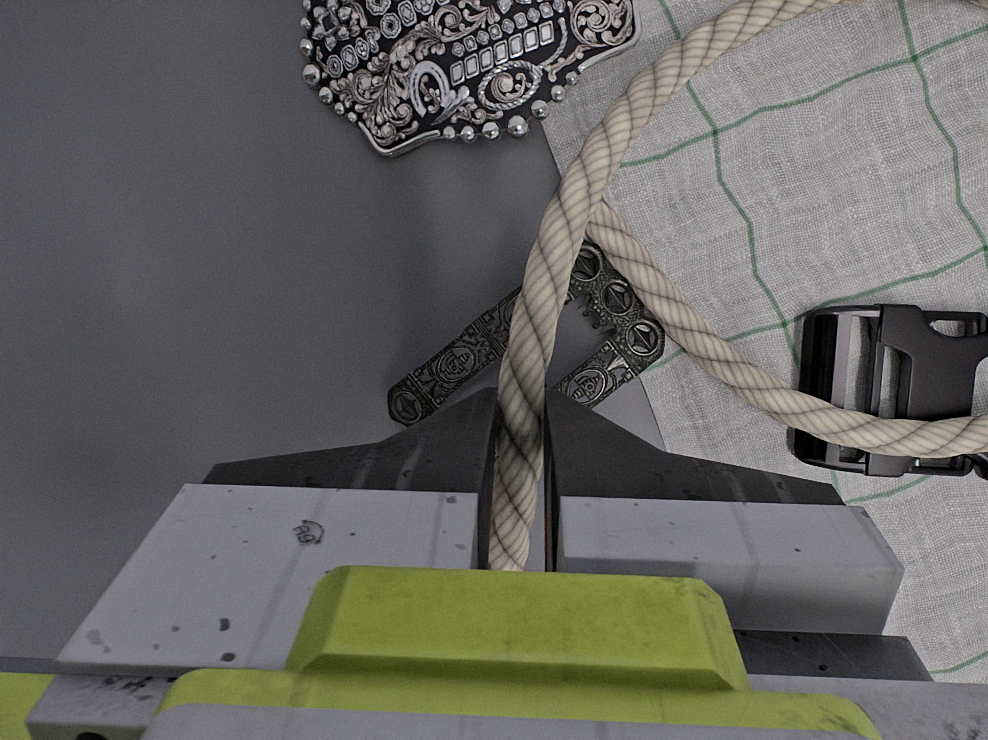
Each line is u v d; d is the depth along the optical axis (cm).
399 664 5.0
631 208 19.2
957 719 6.1
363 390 20.7
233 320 20.8
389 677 5.1
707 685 5.0
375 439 20.8
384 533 8.0
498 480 14.4
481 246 19.9
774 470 19.5
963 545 19.3
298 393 20.9
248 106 20.1
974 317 18.0
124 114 20.5
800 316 19.1
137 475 21.7
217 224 20.6
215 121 20.2
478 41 17.7
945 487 19.2
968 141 18.2
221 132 20.2
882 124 18.3
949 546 19.4
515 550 14.8
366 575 5.7
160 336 21.1
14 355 21.7
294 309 20.6
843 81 18.3
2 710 7.2
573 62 17.7
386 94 18.5
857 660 7.7
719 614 5.8
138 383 21.4
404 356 20.4
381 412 20.7
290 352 20.8
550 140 19.2
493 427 13.0
